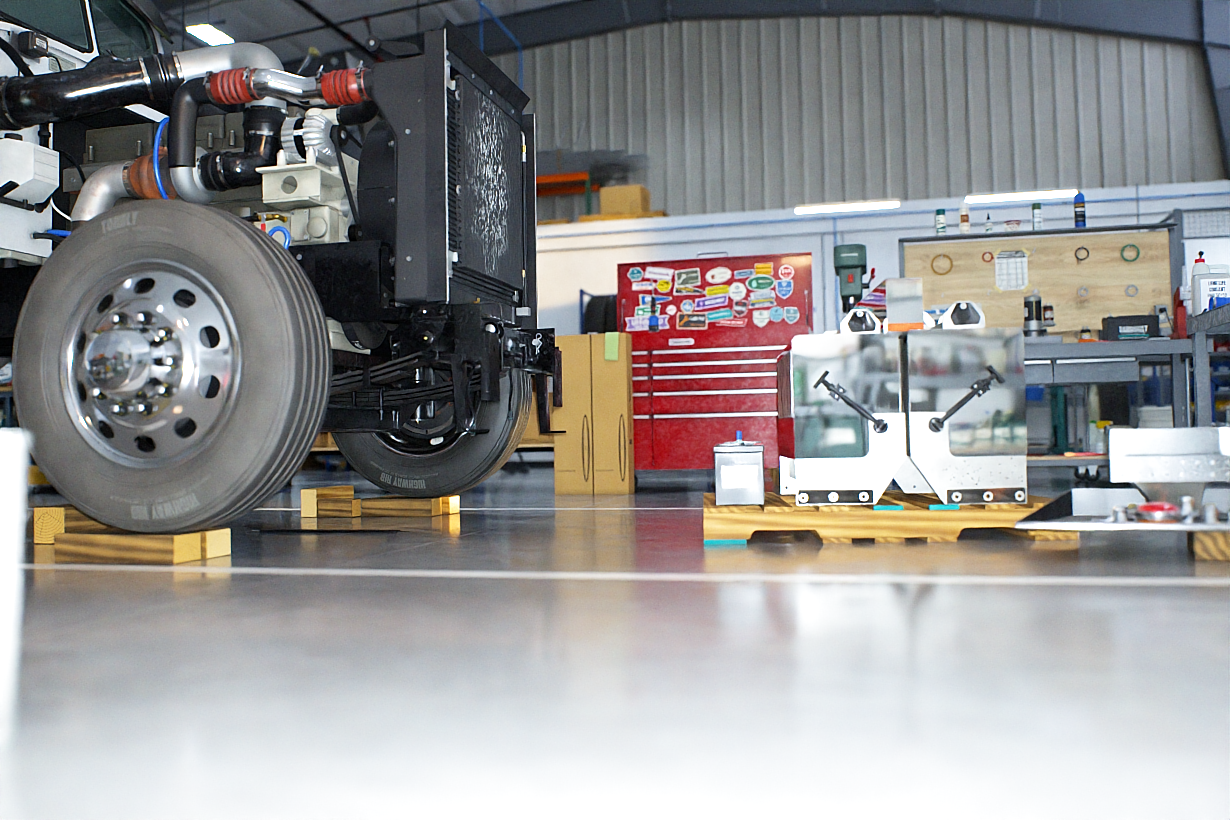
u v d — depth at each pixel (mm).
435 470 5113
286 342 3108
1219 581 2408
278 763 1163
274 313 3112
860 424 3593
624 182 16843
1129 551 3059
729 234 14301
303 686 1538
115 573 2978
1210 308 5064
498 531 4210
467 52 3967
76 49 4482
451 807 1014
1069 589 2344
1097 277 7214
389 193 3879
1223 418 12763
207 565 3152
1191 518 2868
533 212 4644
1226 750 1134
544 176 16117
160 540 3208
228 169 3859
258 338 3110
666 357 7106
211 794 1059
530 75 17271
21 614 2246
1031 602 2177
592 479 6984
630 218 14695
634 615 2122
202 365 3159
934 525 3466
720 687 1490
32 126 3937
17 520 1275
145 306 3176
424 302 3725
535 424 7631
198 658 1753
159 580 2806
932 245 7484
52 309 3296
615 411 6953
